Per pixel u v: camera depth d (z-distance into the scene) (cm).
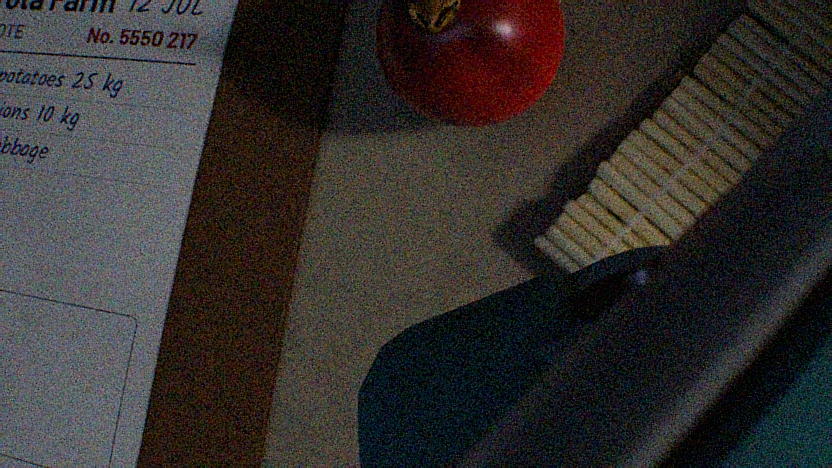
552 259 30.7
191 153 34.5
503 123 32.9
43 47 36.9
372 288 32.7
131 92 35.6
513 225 32.1
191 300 33.7
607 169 30.7
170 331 33.6
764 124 30.3
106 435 33.2
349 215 33.4
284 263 33.2
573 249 30.3
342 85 34.4
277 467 32.2
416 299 32.3
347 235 33.3
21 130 36.4
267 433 32.5
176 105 35.1
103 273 34.4
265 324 32.9
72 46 36.6
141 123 35.2
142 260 34.2
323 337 32.8
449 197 32.8
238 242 33.7
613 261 9.9
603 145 32.0
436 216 32.7
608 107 32.2
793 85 30.2
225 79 35.1
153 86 35.4
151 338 33.5
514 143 32.6
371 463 9.6
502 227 32.2
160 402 33.2
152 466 32.8
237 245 33.7
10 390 34.4
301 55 34.6
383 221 33.1
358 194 33.5
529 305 9.5
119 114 35.5
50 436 33.7
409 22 28.0
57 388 34.0
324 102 34.1
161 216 34.3
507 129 32.8
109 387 33.5
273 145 34.1
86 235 34.8
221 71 35.2
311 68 34.4
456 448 9.2
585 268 10.0
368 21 34.6
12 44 37.3
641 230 30.3
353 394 32.2
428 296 32.3
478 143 32.9
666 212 30.2
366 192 33.4
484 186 32.6
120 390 33.4
